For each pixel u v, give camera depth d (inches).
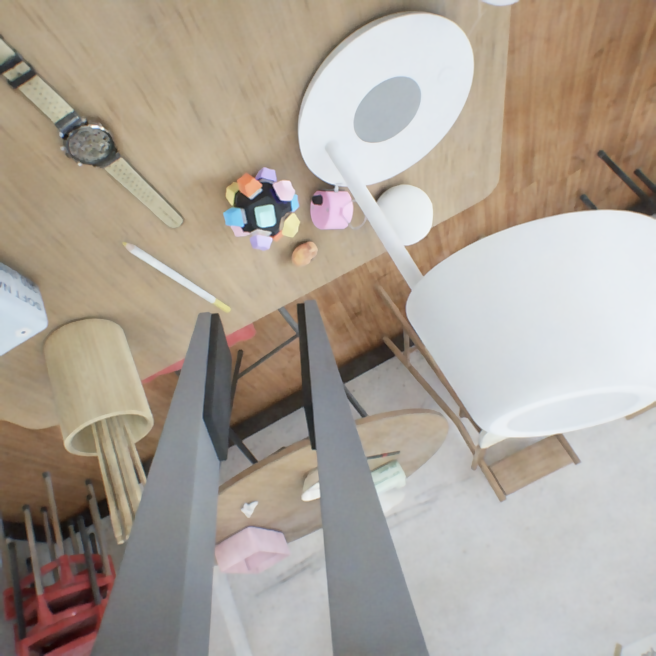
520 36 65.22
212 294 29.20
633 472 94.35
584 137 86.10
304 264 28.79
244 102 21.09
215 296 29.43
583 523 93.44
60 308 25.57
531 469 93.07
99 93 18.64
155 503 4.28
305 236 28.59
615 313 15.16
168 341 30.86
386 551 3.88
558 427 18.53
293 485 60.89
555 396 15.34
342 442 4.51
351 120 22.95
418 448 70.05
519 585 92.52
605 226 15.43
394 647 3.47
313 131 22.60
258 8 18.60
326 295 90.96
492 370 16.06
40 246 22.45
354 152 24.42
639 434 96.21
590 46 71.36
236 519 61.96
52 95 17.95
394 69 21.84
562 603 90.19
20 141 18.85
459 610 93.39
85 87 18.32
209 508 4.76
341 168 22.71
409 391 109.15
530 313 15.39
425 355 89.19
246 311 31.64
